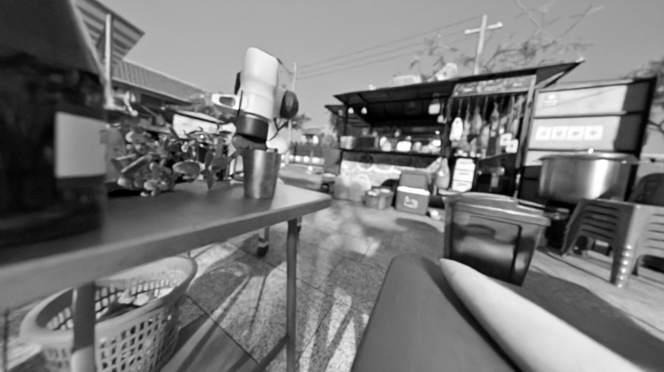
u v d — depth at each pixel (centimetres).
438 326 15.6
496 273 85.7
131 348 33.5
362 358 12.4
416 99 242.8
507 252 83.2
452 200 96.2
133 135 20.4
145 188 22.0
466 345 14.1
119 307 39.2
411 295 19.2
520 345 11.9
